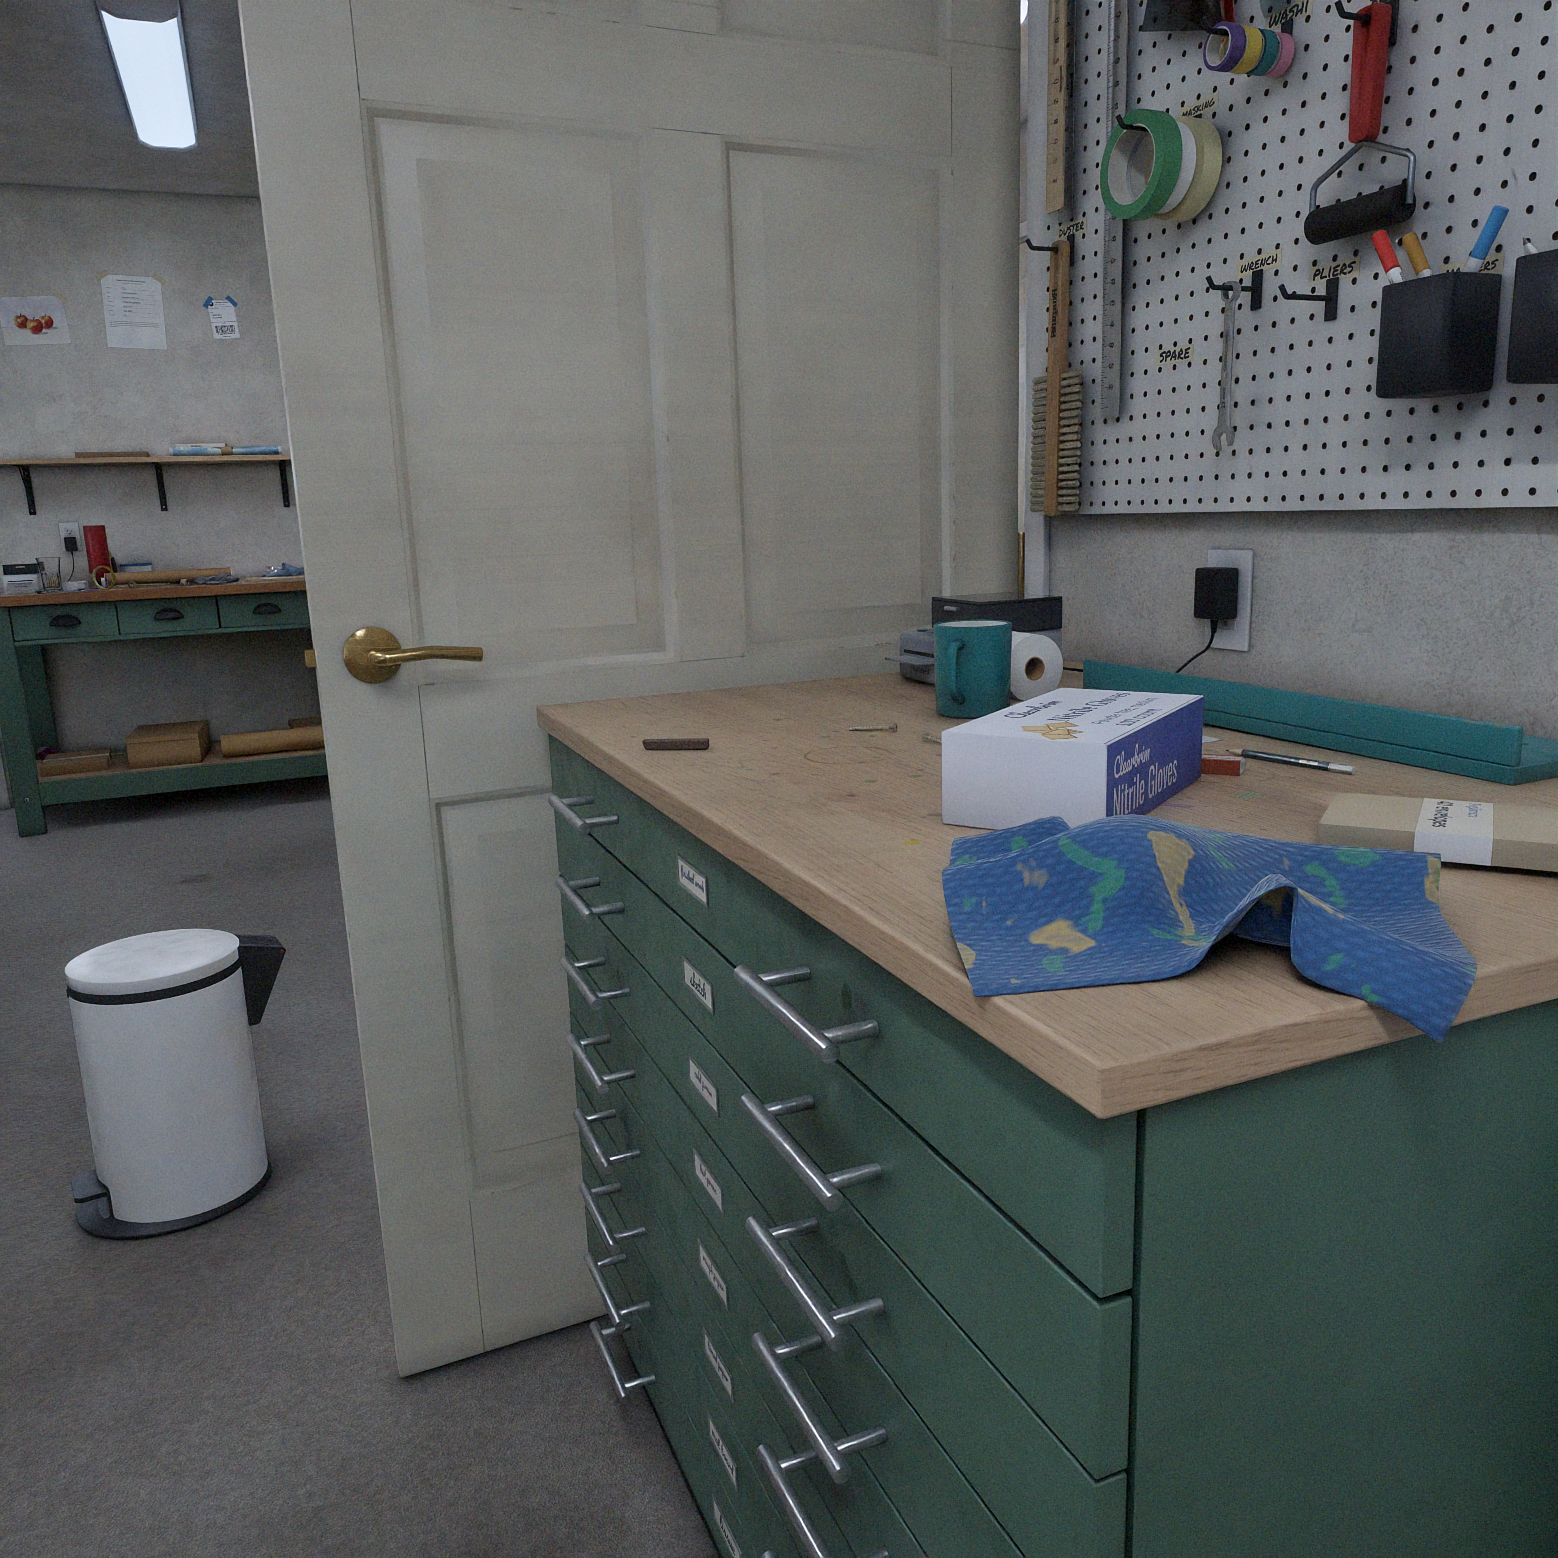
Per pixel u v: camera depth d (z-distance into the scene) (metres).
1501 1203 0.619
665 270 1.500
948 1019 0.622
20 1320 1.777
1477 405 1.080
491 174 1.400
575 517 1.510
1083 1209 0.529
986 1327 0.622
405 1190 1.570
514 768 1.532
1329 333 1.217
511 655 1.514
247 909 3.651
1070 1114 0.530
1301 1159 0.555
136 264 4.949
